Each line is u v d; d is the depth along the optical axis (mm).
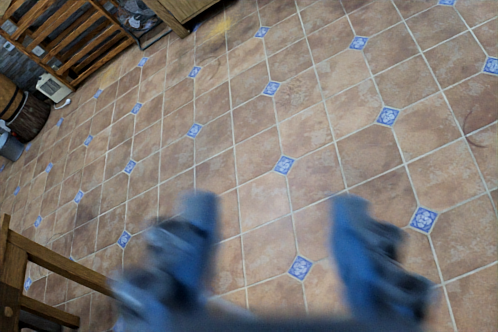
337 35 2068
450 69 1622
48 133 3417
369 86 1809
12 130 3509
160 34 3106
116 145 2681
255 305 1601
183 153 2266
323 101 1912
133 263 2076
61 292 2296
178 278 121
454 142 1473
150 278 117
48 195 2904
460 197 1368
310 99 1959
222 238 1847
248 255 1732
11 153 3518
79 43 3370
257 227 1777
